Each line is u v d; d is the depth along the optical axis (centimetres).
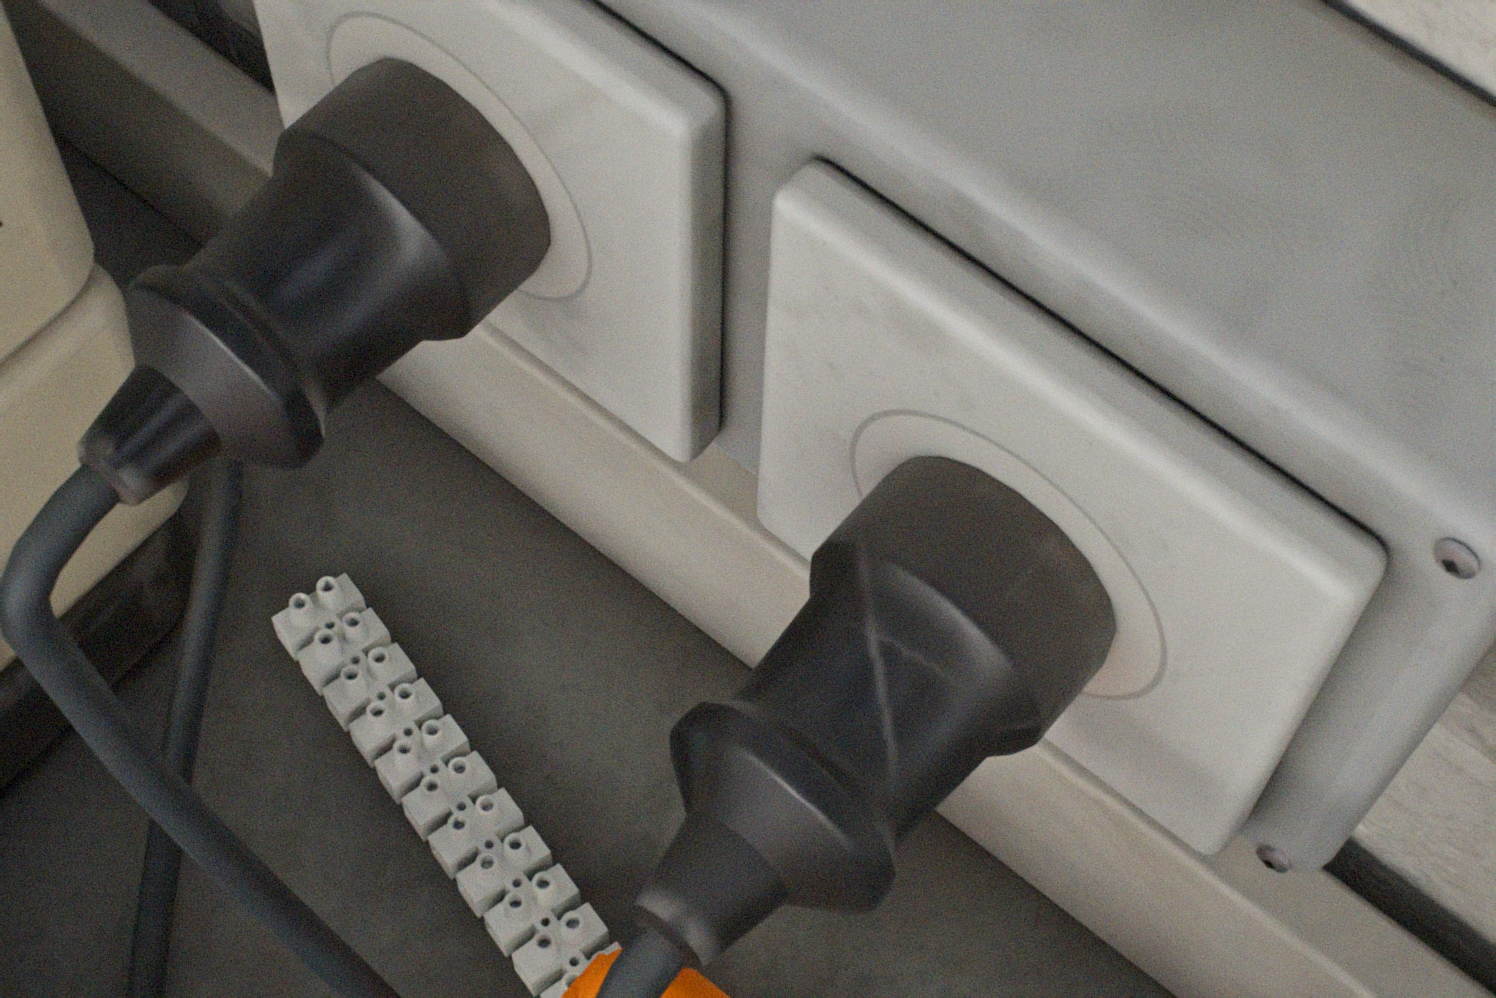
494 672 51.1
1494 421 26.2
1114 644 30.6
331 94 32.8
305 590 51.9
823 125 28.5
